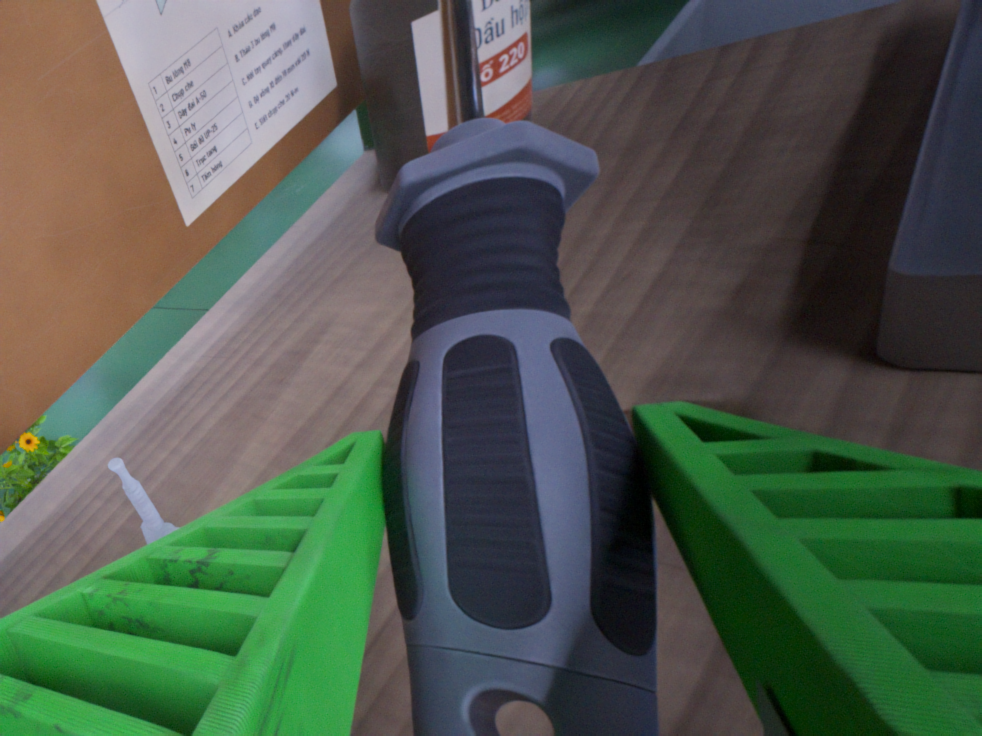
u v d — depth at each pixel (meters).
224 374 0.385
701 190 0.280
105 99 0.334
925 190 0.217
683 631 0.166
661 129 0.328
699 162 0.294
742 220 0.256
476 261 0.074
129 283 0.377
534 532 0.056
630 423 0.217
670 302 0.245
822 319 0.208
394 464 0.072
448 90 0.094
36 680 0.056
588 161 0.073
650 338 0.238
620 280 0.268
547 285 0.070
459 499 0.062
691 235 0.265
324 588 0.051
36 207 0.327
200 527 0.067
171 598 0.052
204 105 0.374
